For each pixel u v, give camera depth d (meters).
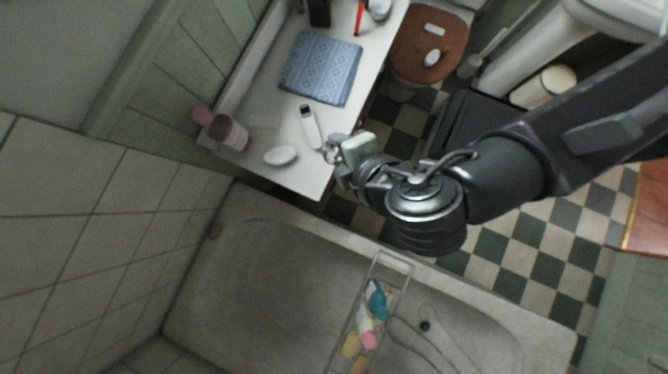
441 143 1.159
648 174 1.320
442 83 1.461
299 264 1.191
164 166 0.505
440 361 1.043
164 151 0.483
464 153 0.183
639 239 1.269
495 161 0.175
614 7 0.641
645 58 0.175
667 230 1.267
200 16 0.424
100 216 0.406
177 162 0.539
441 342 1.080
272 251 1.206
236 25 0.524
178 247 0.694
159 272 0.652
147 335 0.728
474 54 1.333
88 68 0.306
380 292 0.690
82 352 0.487
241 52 0.582
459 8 1.087
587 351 1.177
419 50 1.003
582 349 1.200
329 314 1.149
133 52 0.336
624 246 1.266
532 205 1.328
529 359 0.723
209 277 0.856
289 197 1.398
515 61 1.165
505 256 1.294
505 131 0.188
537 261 1.281
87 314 0.463
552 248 1.287
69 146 0.315
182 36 0.408
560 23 0.902
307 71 0.635
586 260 1.268
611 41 1.050
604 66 1.174
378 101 1.462
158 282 0.668
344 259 1.185
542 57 1.062
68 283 0.395
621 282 1.171
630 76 0.173
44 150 0.289
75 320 0.439
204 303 0.841
